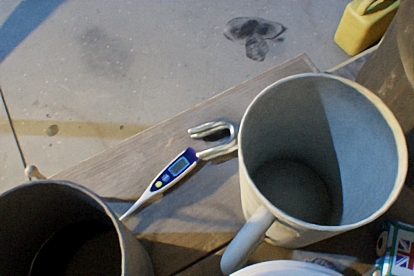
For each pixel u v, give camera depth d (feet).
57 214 1.189
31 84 5.128
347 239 1.498
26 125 4.878
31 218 1.122
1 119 4.924
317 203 1.544
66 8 5.654
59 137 4.798
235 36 5.367
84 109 4.951
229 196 1.577
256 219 0.969
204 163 1.639
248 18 5.491
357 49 5.011
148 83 5.088
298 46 5.270
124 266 0.883
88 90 5.066
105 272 1.222
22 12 5.653
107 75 5.155
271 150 1.502
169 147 1.673
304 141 1.441
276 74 1.812
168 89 5.043
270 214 0.969
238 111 1.737
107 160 1.656
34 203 1.068
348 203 1.326
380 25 4.789
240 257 0.961
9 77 5.185
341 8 5.523
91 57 5.281
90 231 1.277
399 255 1.307
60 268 1.230
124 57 5.268
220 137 1.686
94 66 5.219
